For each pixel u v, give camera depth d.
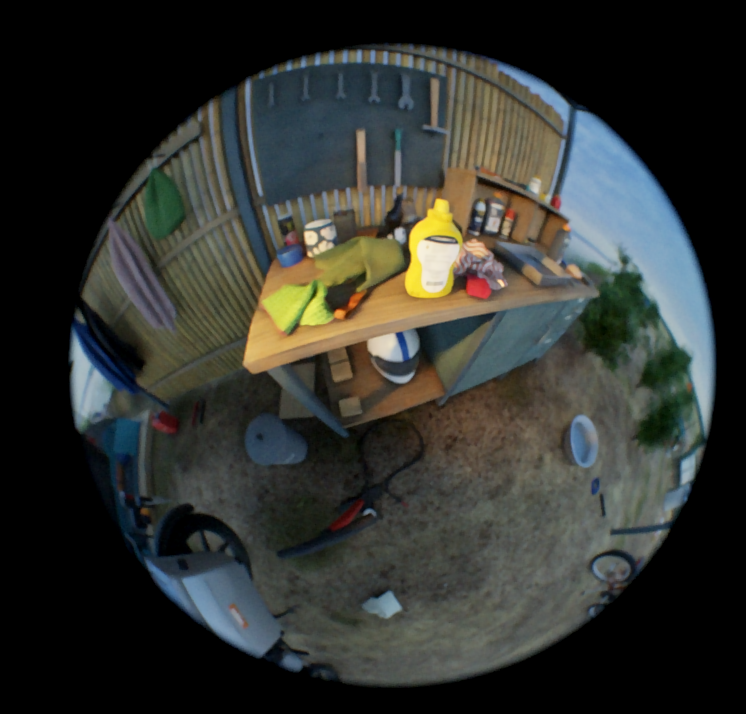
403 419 1.052
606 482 0.619
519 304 0.405
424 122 0.256
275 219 0.518
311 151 0.293
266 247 0.589
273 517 0.673
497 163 0.468
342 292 0.359
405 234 0.531
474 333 0.591
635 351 1.580
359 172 0.418
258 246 0.542
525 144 0.301
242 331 0.919
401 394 0.931
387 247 0.421
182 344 0.684
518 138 0.274
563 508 0.635
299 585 0.425
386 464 0.910
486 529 0.673
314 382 1.152
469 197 0.464
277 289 0.379
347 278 0.377
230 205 0.349
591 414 1.000
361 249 0.437
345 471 0.879
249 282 0.694
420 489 0.834
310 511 0.733
